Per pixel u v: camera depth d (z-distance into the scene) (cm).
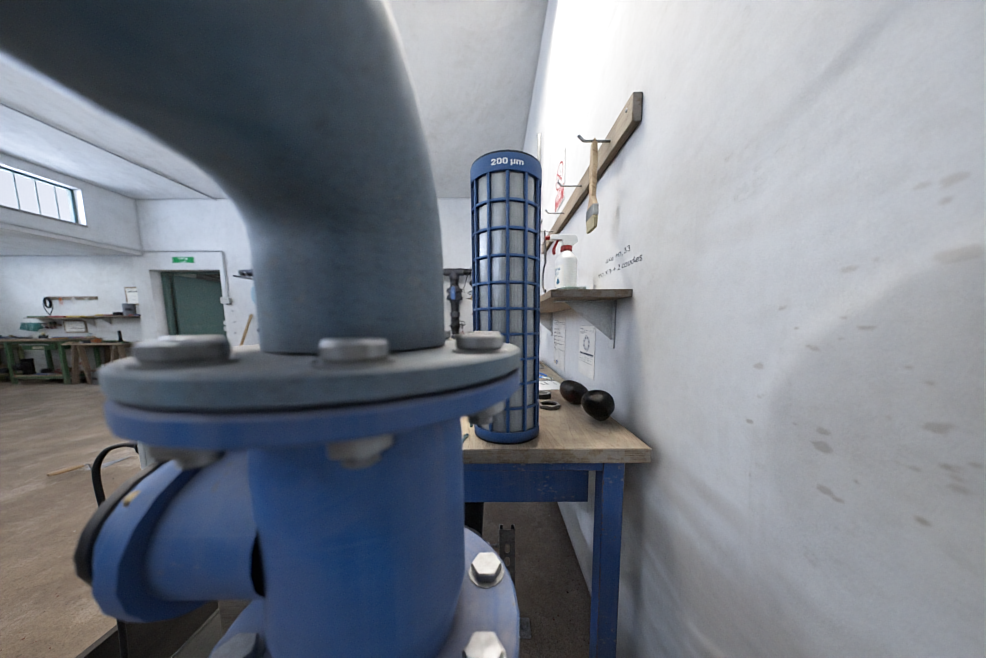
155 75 6.9
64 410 276.1
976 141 16.8
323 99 8.9
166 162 285.2
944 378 18.1
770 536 29.6
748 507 32.1
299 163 10.8
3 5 5.2
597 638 55.6
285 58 7.5
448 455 18.1
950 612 17.9
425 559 16.8
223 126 8.6
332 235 13.8
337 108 9.4
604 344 73.6
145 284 380.3
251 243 15.2
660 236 48.6
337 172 11.9
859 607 22.4
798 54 26.5
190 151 10.0
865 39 21.8
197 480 17.4
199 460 11.6
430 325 17.6
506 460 48.2
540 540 107.9
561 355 120.2
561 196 116.9
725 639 35.5
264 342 15.2
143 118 8.3
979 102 16.7
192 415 9.5
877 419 21.2
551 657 70.0
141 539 15.1
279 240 13.9
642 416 55.0
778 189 28.5
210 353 11.3
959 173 17.4
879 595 21.2
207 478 17.5
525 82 192.5
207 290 448.7
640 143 55.0
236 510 16.1
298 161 10.7
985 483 16.6
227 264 377.4
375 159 12.3
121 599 14.3
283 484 14.1
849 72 22.8
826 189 24.4
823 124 24.6
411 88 12.1
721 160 35.5
